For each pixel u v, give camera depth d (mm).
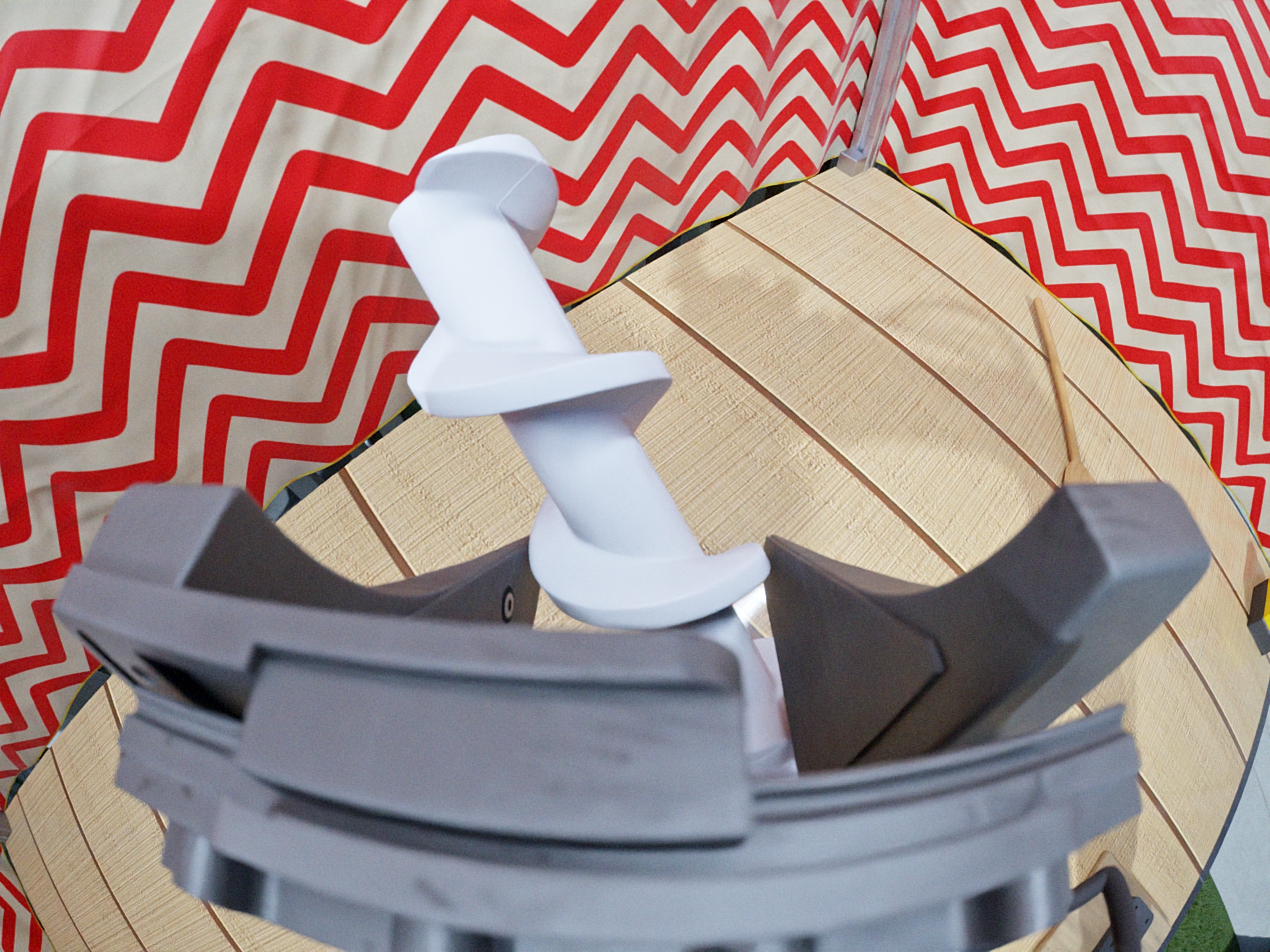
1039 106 397
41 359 164
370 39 211
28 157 99
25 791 220
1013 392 459
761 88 441
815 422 437
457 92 274
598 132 362
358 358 367
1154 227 362
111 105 123
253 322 280
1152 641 333
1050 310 521
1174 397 446
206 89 160
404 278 359
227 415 318
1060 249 488
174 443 285
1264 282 251
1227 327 331
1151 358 447
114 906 196
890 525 395
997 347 485
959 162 539
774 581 136
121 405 233
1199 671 309
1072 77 339
